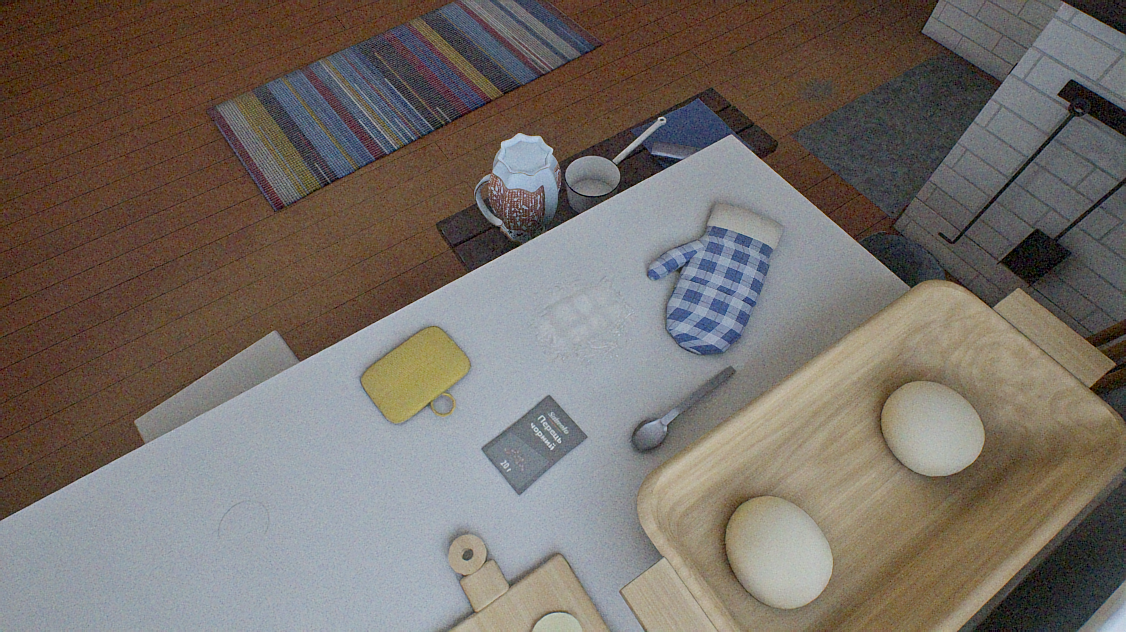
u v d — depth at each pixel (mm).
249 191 2071
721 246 949
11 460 1587
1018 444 778
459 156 2146
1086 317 1570
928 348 837
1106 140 1340
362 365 877
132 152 2175
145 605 716
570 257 974
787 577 655
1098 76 1294
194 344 1762
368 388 844
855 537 732
